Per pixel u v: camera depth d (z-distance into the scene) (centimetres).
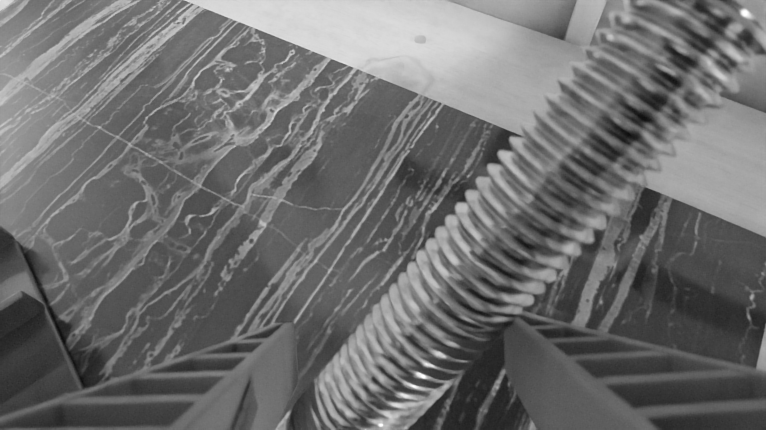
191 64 32.7
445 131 29.1
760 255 24.6
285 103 30.7
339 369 8.6
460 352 7.7
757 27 5.5
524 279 7.1
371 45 33.1
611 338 7.4
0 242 25.5
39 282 25.3
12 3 36.8
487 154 28.2
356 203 26.9
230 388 6.2
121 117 30.6
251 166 28.4
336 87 31.2
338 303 24.2
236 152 28.9
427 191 27.2
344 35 33.7
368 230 26.1
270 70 32.1
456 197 26.9
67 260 25.9
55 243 26.4
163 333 23.7
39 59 33.6
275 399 8.2
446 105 30.1
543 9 33.2
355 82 31.3
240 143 29.3
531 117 29.6
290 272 25.1
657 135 6.1
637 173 6.4
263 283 24.8
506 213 6.7
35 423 5.5
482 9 35.7
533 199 6.6
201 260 25.6
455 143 28.7
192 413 5.2
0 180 28.6
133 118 30.6
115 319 24.2
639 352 6.6
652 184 27.0
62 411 5.8
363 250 25.5
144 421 5.7
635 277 24.3
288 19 34.7
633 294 23.8
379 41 33.3
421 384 7.9
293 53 32.8
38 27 35.2
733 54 5.5
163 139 29.6
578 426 5.7
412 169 27.9
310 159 28.5
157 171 28.5
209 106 30.8
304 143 29.1
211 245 26.0
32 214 27.4
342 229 26.2
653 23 5.8
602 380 5.6
